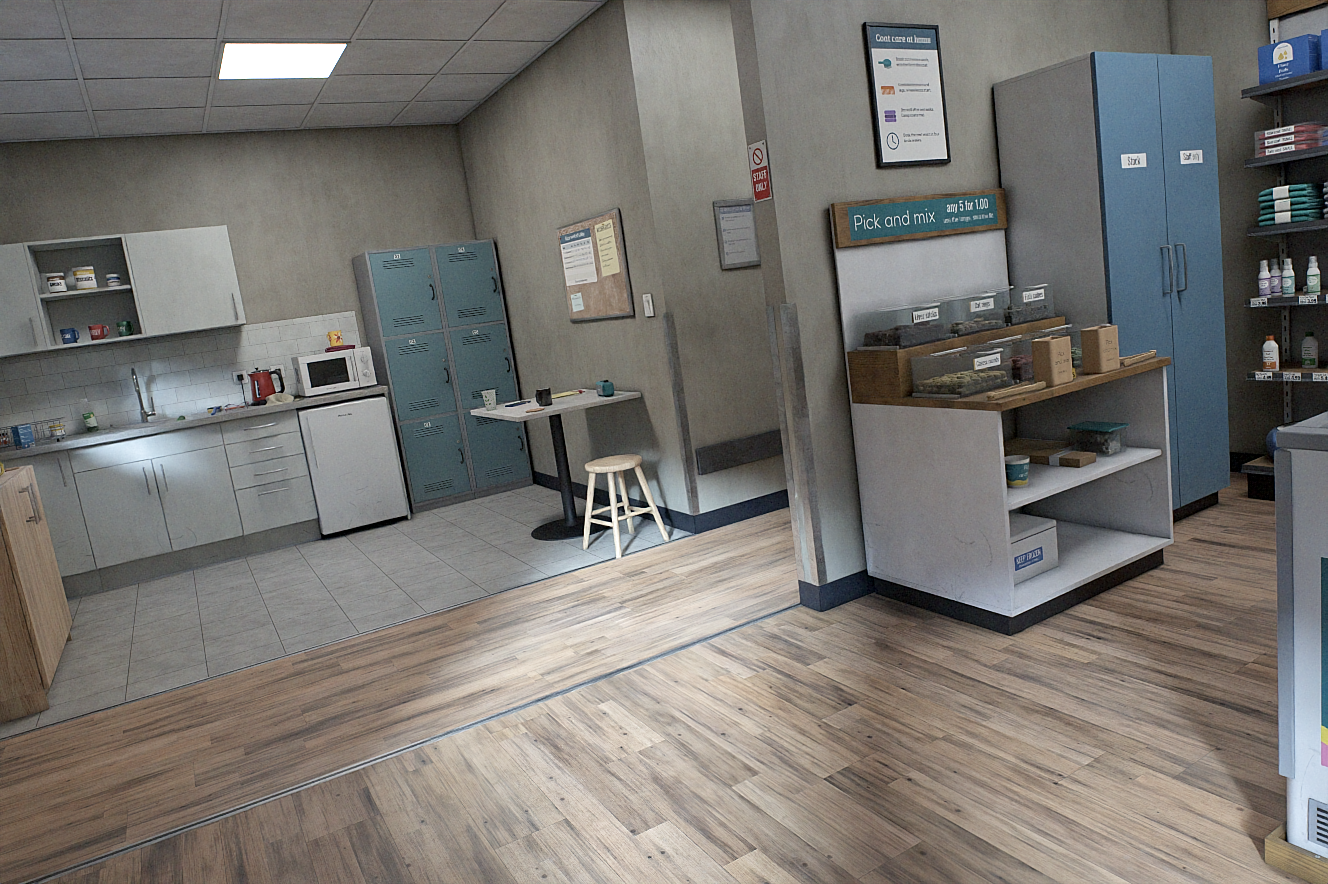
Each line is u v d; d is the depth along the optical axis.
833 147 3.137
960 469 2.839
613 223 4.601
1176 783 1.945
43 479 4.821
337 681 3.238
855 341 3.216
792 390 3.148
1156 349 3.424
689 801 2.160
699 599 3.572
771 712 2.551
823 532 3.238
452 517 5.737
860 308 3.218
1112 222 3.229
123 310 5.424
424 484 6.026
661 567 4.063
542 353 5.862
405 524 5.725
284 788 2.496
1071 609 2.954
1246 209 3.975
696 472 4.512
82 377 5.361
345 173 6.053
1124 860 1.729
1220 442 3.708
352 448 5.608
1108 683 2.430
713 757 2.349
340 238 6.068
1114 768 2.036
